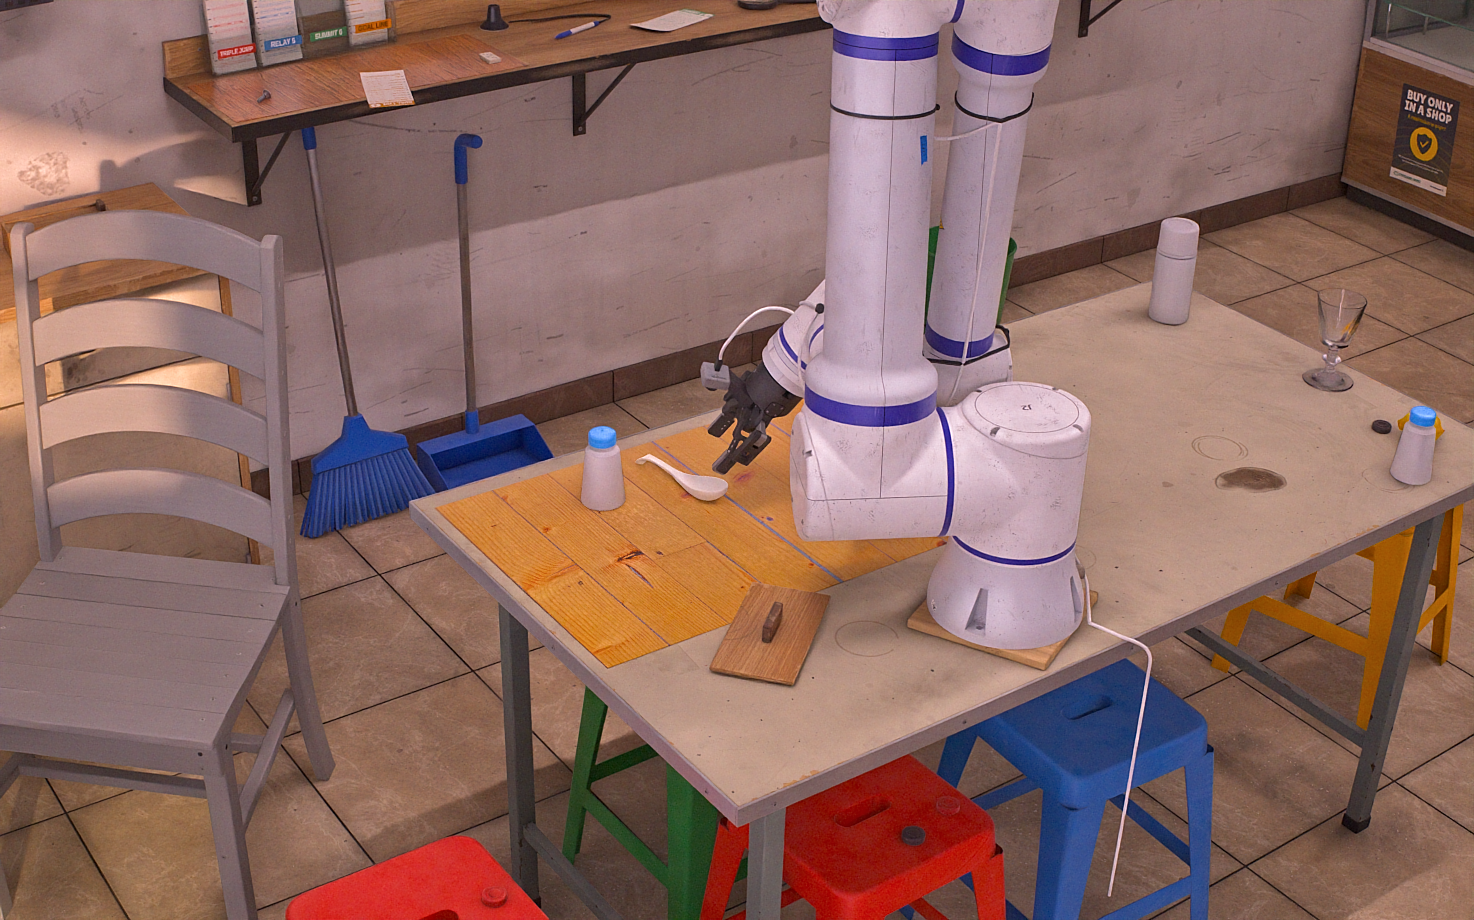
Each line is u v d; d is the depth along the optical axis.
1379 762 3.152
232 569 3.049
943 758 2.882
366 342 4.107
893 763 2.661
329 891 2.334
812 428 2.267
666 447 2.829
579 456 2.804
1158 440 2.880
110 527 3.445
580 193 4.258
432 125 3.968
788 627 2.410
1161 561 2.580
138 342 2.905
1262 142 5.557
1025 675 2.346
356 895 2.330
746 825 2.563
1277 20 5.364
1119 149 5.210
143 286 3.263
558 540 2.598
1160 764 2.708
